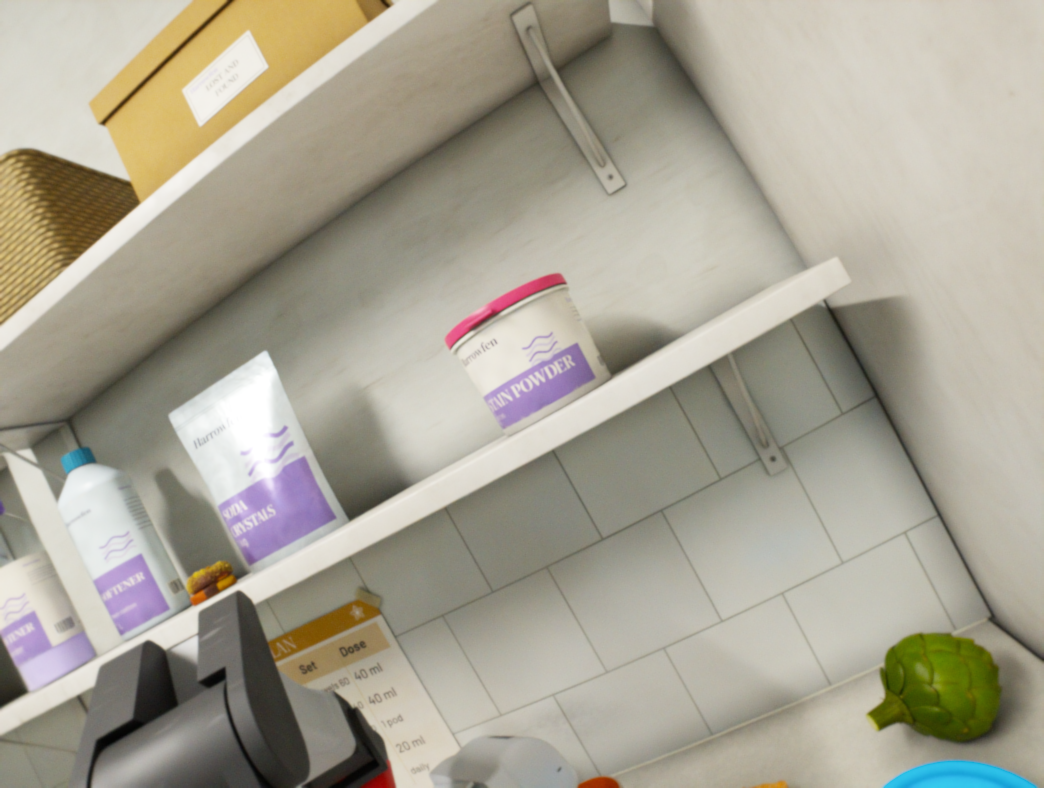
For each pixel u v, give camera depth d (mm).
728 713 688
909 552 635
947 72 271
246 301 800
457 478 490
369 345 765
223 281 756
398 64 533
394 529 505
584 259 702
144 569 707
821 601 658
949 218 335
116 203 727
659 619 700
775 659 673
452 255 735
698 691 694
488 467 484
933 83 285
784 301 429
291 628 808
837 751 566
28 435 851
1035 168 253
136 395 851
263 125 518
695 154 668
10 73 875
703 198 669
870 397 636
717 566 682
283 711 304
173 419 693
